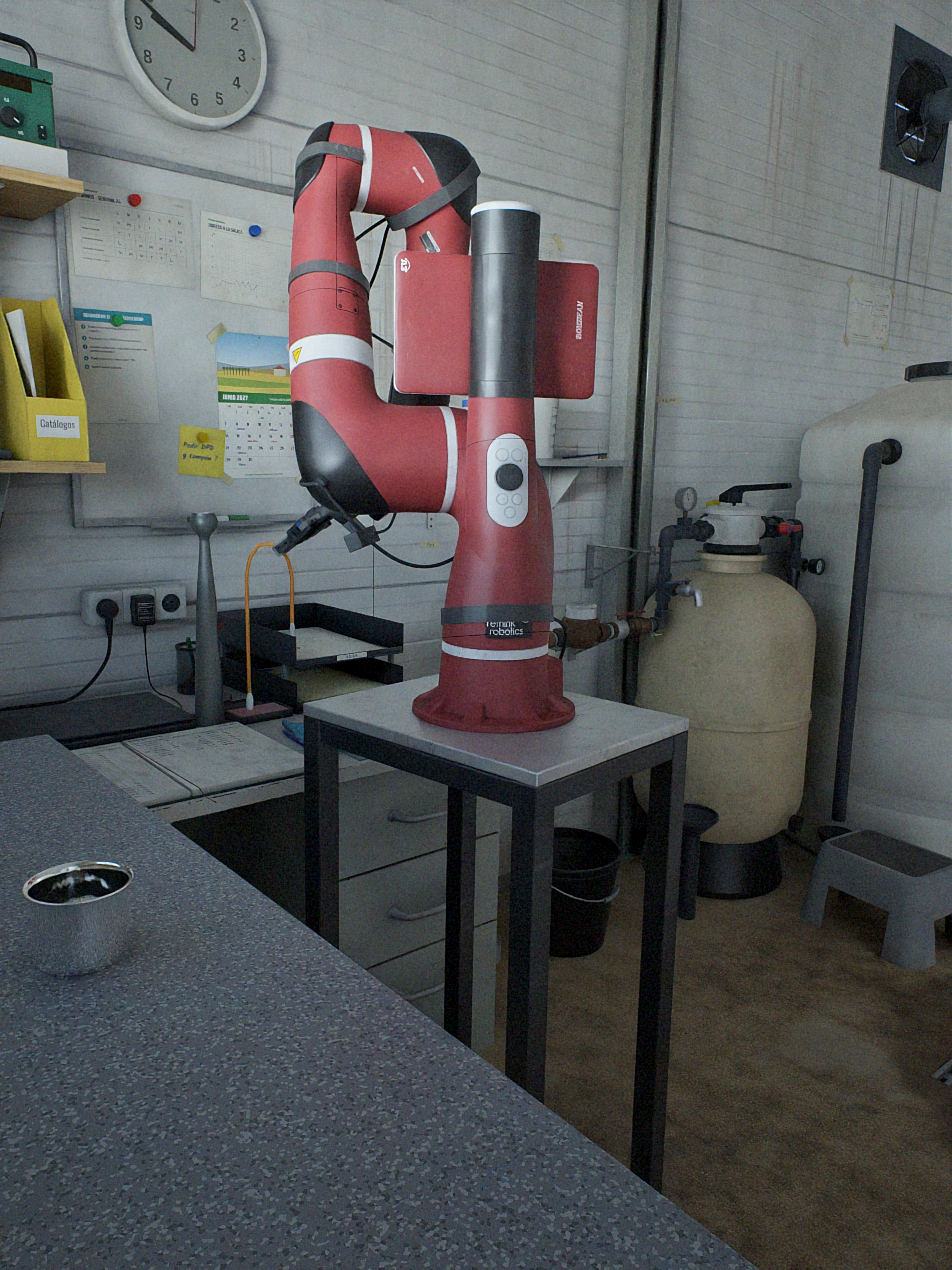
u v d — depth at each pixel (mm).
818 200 3288
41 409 1584
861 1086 1977
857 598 2767
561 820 2937
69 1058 560
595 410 2762
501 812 2766
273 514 2146
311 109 2074
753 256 3112
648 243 2788
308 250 1210
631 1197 464
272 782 1468
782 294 3242
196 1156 485
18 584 1841
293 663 1833
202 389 2002
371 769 1578
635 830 3176
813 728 3073
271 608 2164
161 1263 423
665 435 2973
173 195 1907
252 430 2085
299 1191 463
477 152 2365
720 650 2623
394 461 1174
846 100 3300
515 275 1115
